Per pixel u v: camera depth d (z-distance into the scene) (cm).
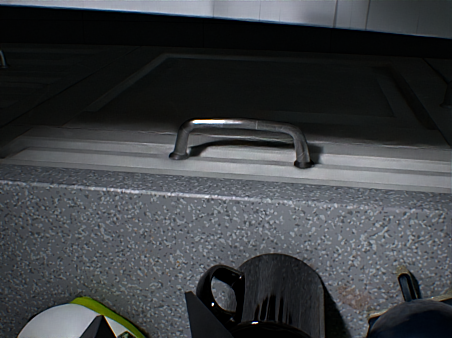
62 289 49.9
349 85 86.6
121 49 113.5
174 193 44.7
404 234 43.1
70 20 133.4
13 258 49.4
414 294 43.1
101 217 46.4
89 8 36.2
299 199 43.8
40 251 48.6
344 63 105.7
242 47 130.2
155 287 48.3
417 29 33.9
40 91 80.4
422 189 49.1
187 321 49.3
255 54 109.8
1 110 71.0
